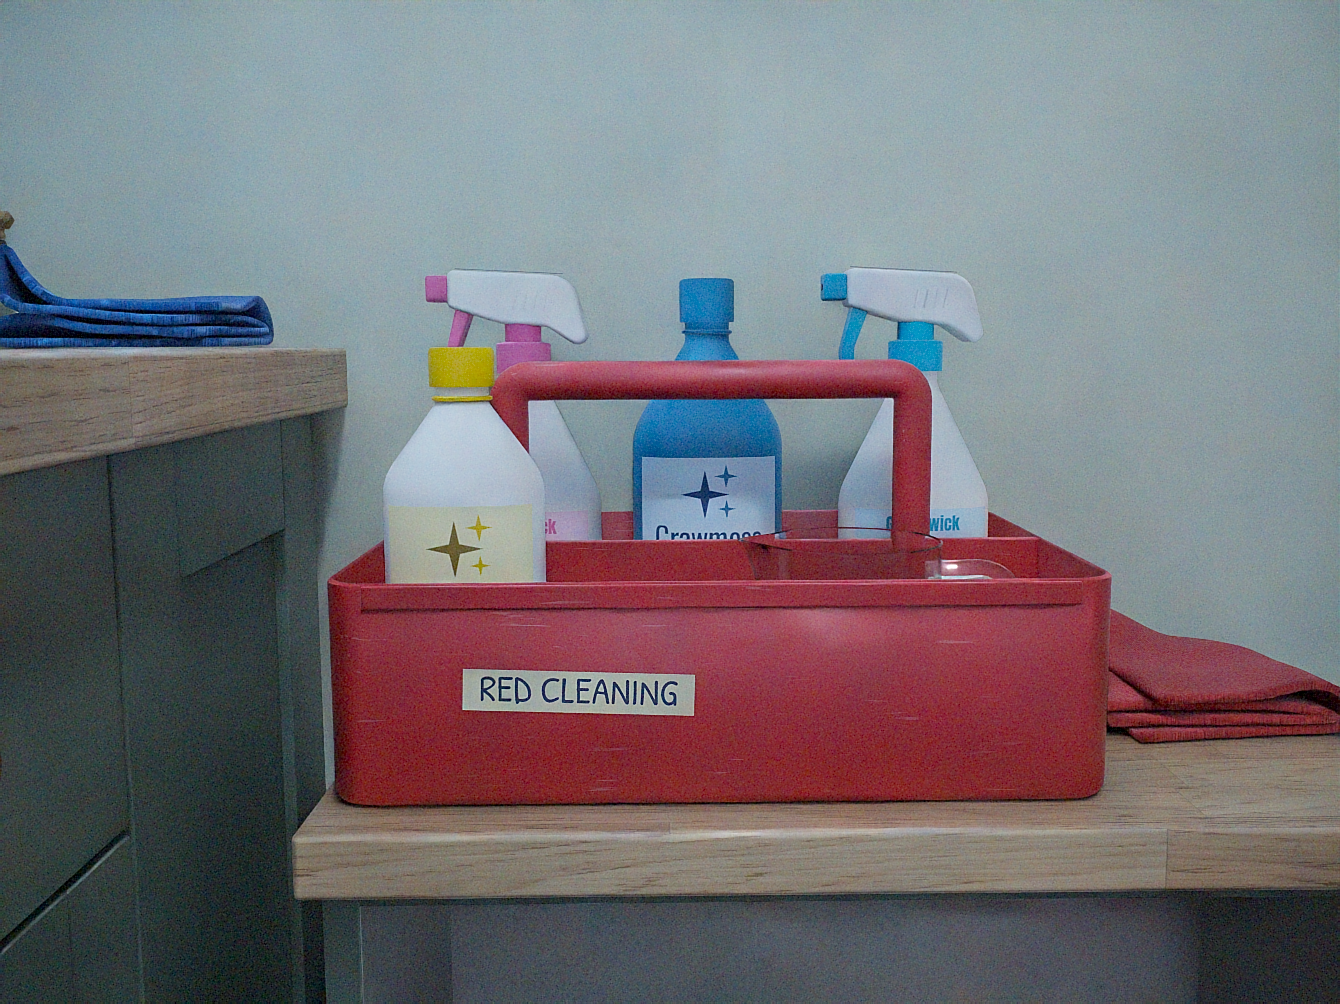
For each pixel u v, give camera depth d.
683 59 0.861
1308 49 0.865
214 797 0.694
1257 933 0.813
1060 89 0.866
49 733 0.491
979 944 0.898
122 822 0.557
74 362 0.460
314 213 0.870
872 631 0.609
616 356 0.884
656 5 0.856
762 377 0.712
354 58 0.858
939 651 0.610
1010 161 0.872
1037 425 0.894
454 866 0.587
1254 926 0.818
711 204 0.872
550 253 0.875
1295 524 0.905
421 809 0.617
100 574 0.537
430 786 0.615
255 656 0.766
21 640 0.471
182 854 0.626
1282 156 0.874
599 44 0.859
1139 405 0.893
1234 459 0.899
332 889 0.587
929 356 0.773
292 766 0.820
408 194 0.869
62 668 0.502
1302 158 0.874
